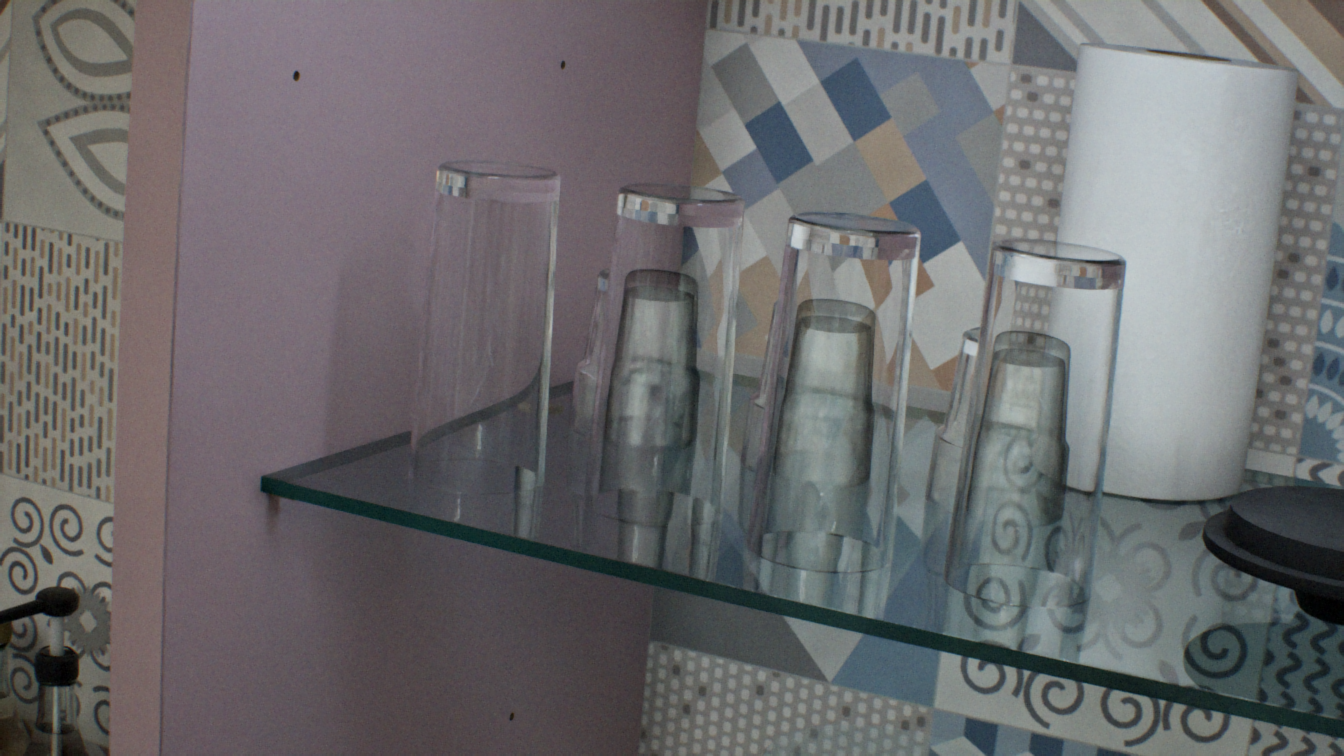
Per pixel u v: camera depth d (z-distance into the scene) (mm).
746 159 1342
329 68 984
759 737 1395
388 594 1111
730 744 1405
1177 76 1053
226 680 989
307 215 989
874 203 1310
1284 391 1217
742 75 1335
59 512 1631
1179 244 1067
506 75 1131
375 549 1092
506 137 1142
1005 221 1276
